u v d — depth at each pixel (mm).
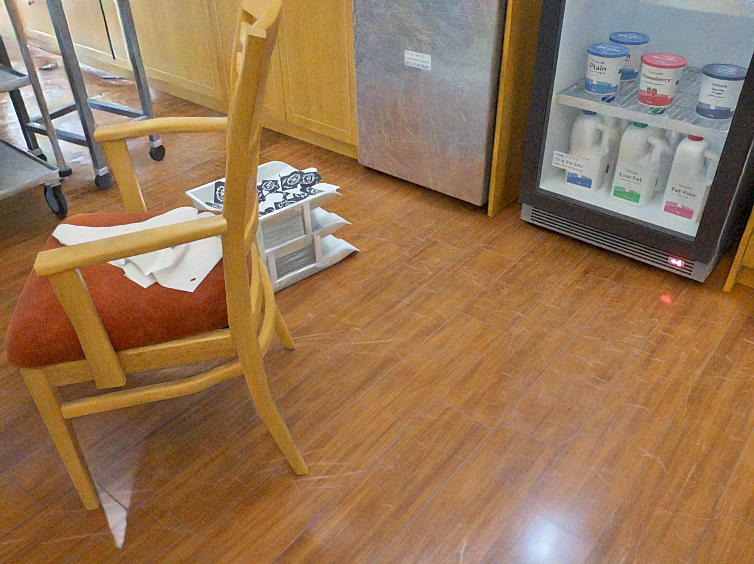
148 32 3218
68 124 3159
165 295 1214
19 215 2443
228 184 1032
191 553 1312
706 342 1796
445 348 1796
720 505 1379
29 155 2402
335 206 2454
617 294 1980
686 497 1396
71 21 3648
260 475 1463
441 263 2133
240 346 1234
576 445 1515
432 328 1867
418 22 2154
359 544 1321
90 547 1327
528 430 1555
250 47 903
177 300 1207
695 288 1997
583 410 1603
